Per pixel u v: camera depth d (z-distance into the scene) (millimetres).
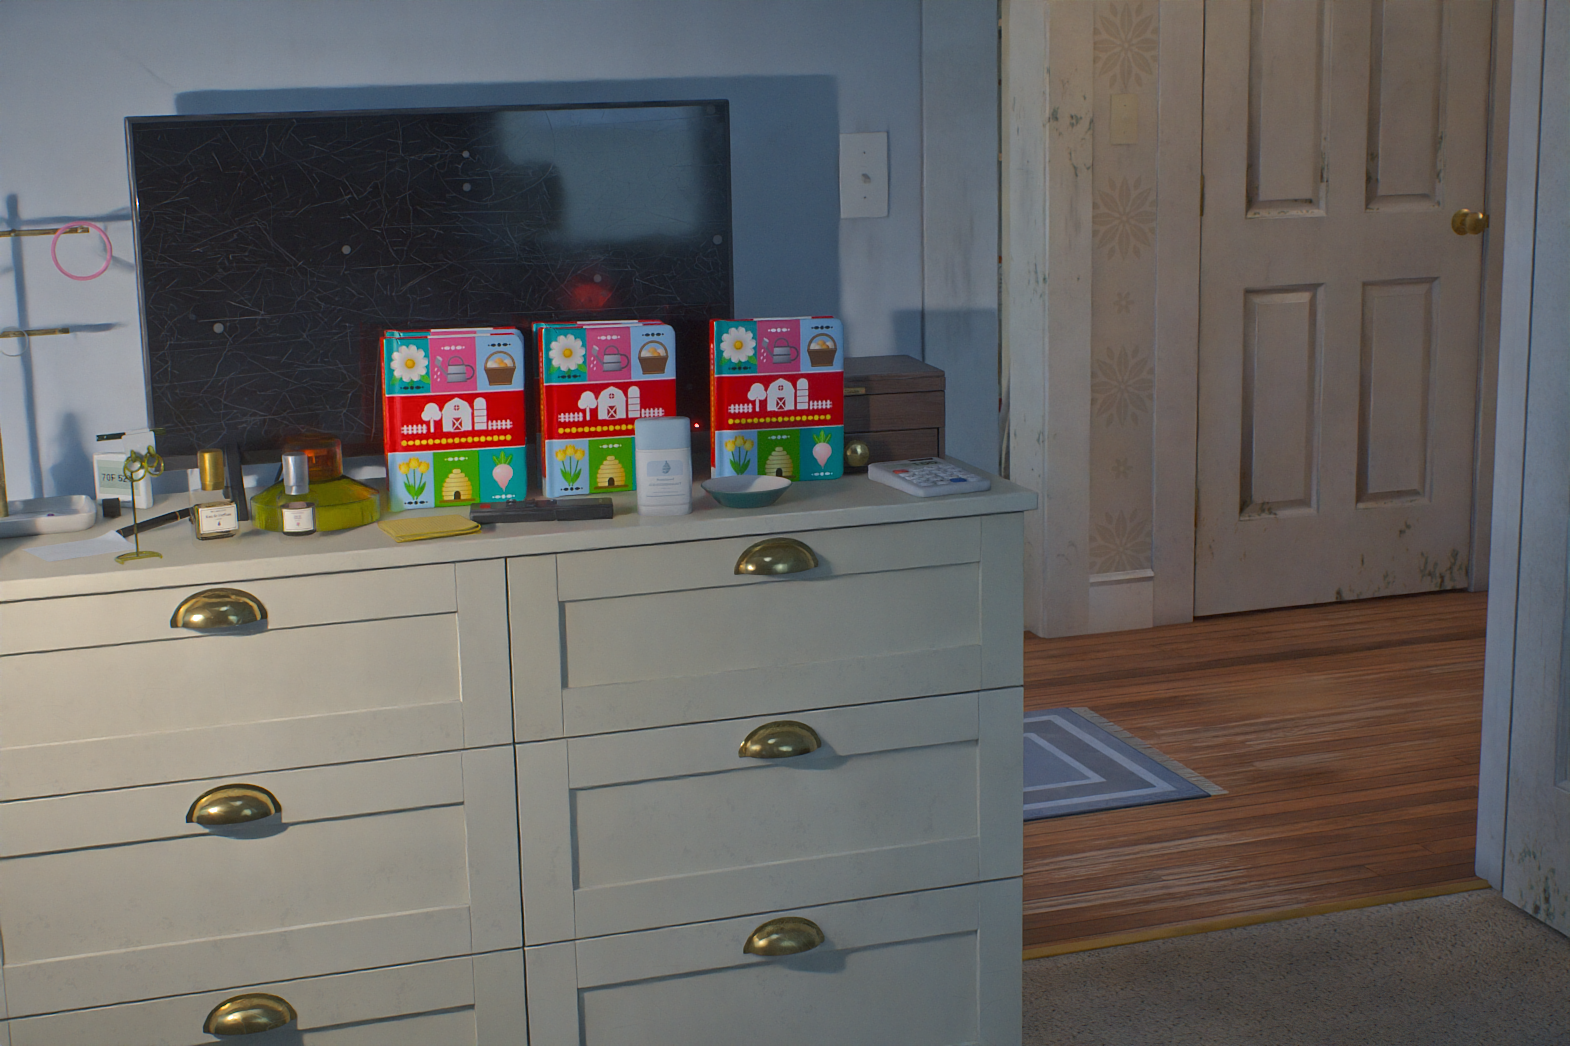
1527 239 3486
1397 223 5440
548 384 2734
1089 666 5098
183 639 2470
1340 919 3602
